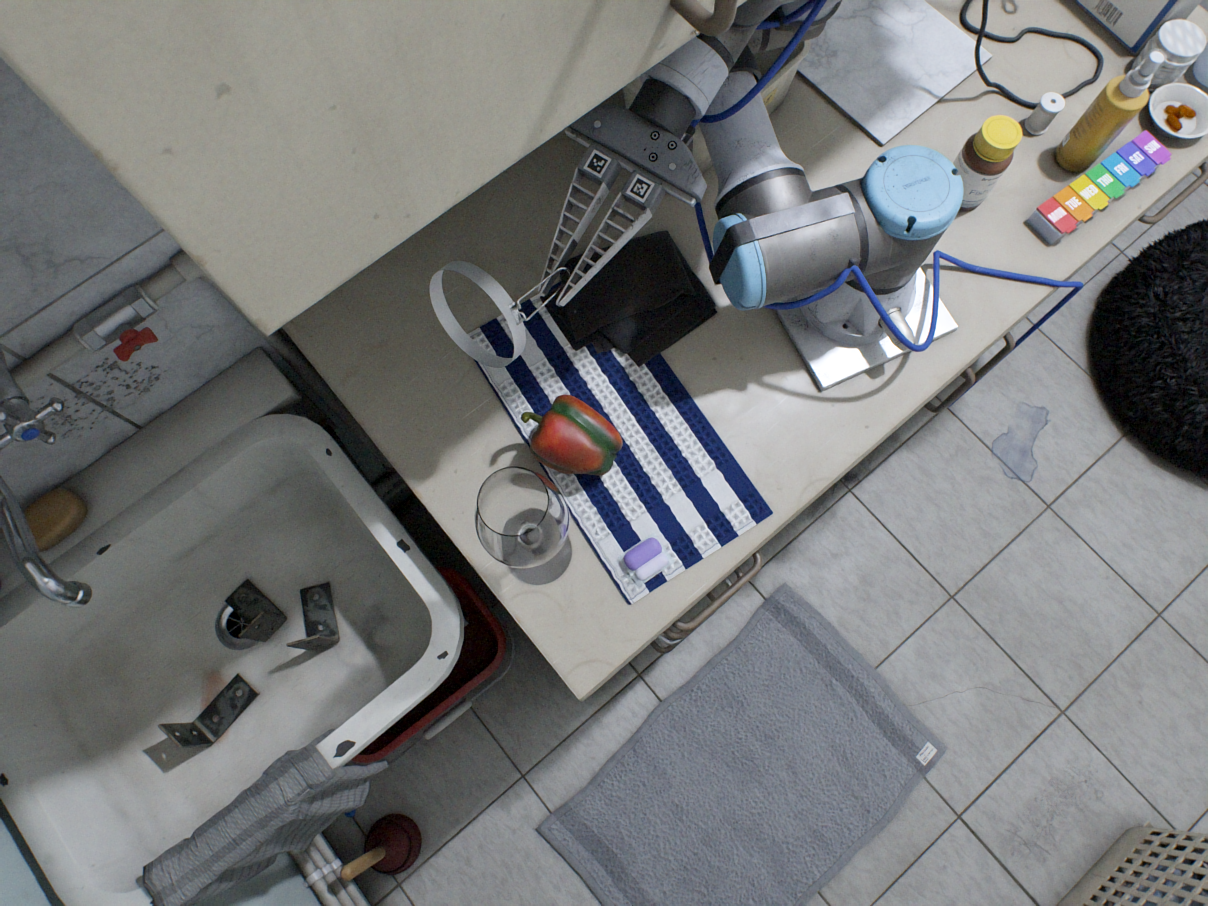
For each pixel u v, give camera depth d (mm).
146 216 763
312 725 1051
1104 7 1034
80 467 971
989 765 1624
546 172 995
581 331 915
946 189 736
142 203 298
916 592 1723
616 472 884
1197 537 1753
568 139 1009
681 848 1577
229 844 846
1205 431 1658
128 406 946
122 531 952
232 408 995
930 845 1585
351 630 1085
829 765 1617
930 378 916
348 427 1361
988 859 1576
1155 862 1425
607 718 1654
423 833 1594
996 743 1636
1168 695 1660
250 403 997
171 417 993
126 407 945
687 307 936
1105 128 915
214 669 1071
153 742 1046
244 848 853
